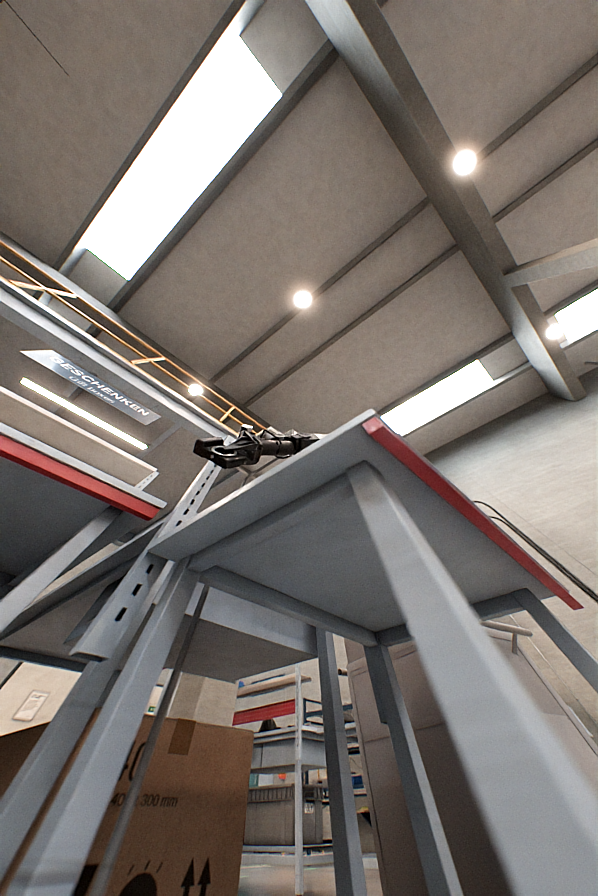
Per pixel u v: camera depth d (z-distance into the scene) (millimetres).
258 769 2543
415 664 927
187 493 768
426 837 464
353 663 1141
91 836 248
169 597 458
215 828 489
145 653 377
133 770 472
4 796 332
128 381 2922
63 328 2828
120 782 453
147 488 4188
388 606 699
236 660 873
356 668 1115
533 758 119
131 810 324
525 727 127
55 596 1011
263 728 2868
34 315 2647
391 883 684
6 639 1143
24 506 729
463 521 505
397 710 618
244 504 471
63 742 374
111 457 1492
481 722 136
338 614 722
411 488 454
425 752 771
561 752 130
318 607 698
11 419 1347
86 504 728
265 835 2110
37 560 875
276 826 2110
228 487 4197
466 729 137
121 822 314
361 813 4912
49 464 619
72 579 953
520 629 940
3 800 327
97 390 2554
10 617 440
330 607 698
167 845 440
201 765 536
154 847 430
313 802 2246
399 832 724
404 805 746
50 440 1422
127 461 1510
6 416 1337
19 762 512
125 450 3763
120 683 352
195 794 502
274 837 2070
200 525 503
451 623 177
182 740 544
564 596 594
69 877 227
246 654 844
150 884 404
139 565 517
